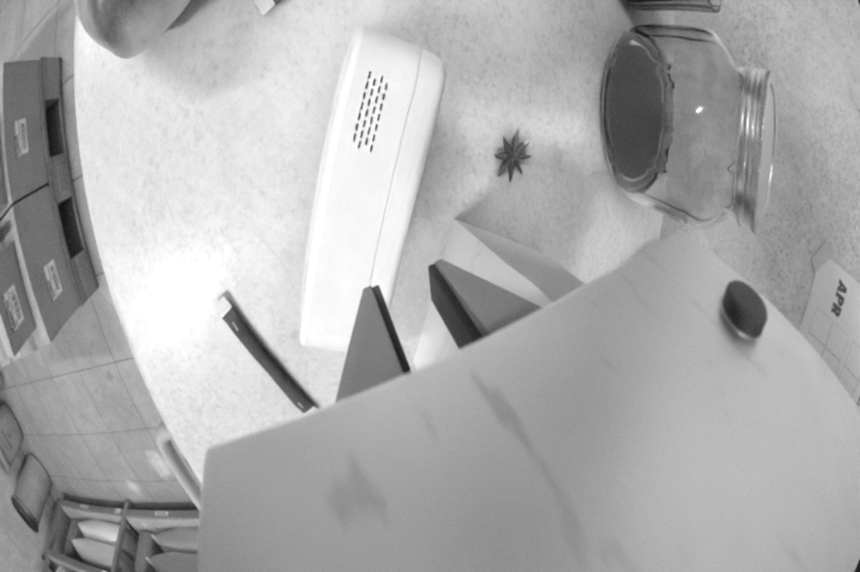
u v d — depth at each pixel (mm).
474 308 63
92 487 887
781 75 130
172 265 158
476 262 187
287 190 174
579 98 221
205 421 203
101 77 93
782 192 171
